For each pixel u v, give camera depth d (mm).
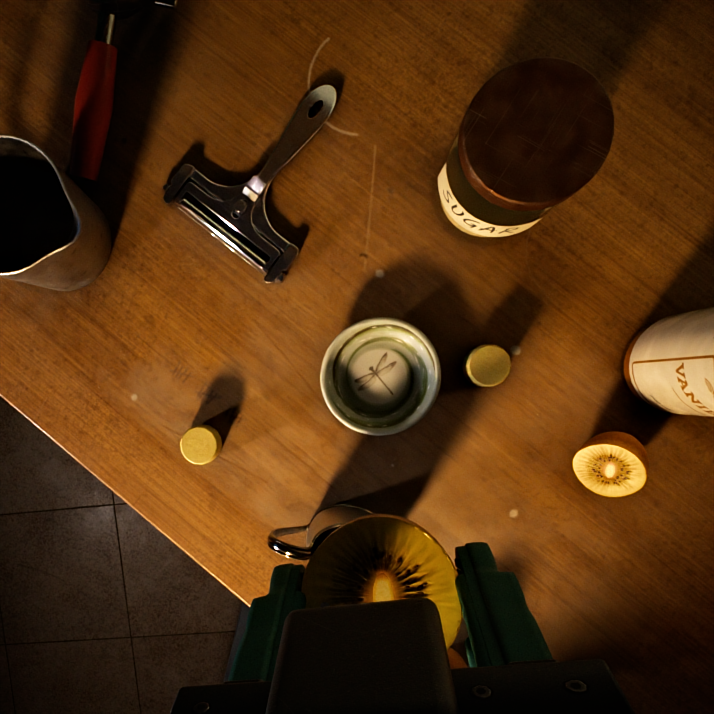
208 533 573
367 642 119
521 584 537
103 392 576
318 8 522
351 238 534
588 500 524
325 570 208
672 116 492
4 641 1601
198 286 556
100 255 541
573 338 515
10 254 550
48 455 1543
